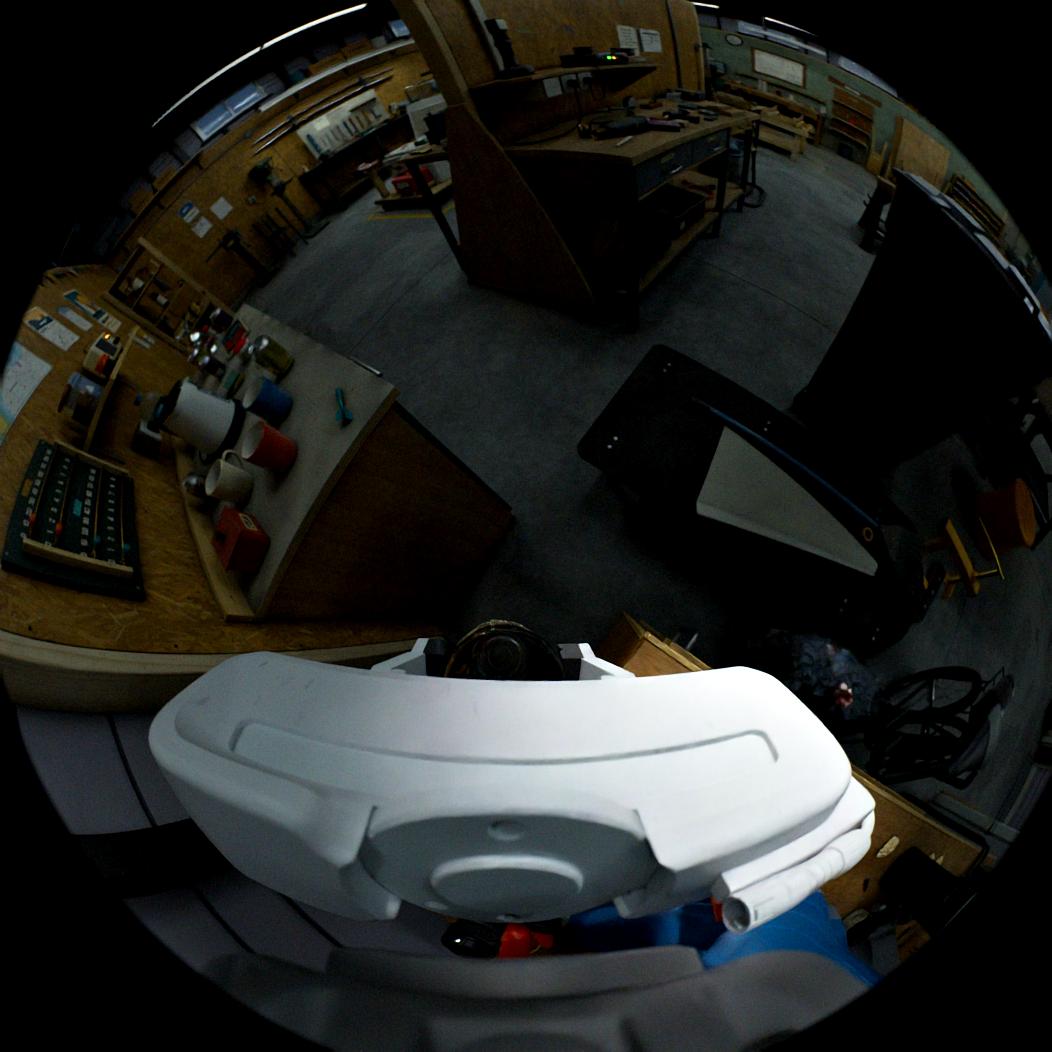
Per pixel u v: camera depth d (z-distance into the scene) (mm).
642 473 997
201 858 102
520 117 687
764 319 1349
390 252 2088
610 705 95
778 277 1383
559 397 1461
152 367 831
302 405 597
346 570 722
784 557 863
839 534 829
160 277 1499
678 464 981
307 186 2329
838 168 1566
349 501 623
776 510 890
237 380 690
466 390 1569
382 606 934
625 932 166
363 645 777
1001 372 221
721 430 974
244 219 2006
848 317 709
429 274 1873
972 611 802
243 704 66
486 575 1364
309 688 84
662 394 1034
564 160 749
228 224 1862
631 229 908
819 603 811
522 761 72
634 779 68
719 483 941
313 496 533
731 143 1159
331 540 634
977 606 792
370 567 794
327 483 539
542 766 72
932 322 391
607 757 74
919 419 617
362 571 775
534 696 99
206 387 801
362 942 173
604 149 625
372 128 2176
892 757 545
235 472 536
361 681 94
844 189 1465
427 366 1660
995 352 215
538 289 1500
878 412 783
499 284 1629
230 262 2311
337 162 2343
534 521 1370
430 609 1216
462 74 391
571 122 750
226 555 464
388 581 894
